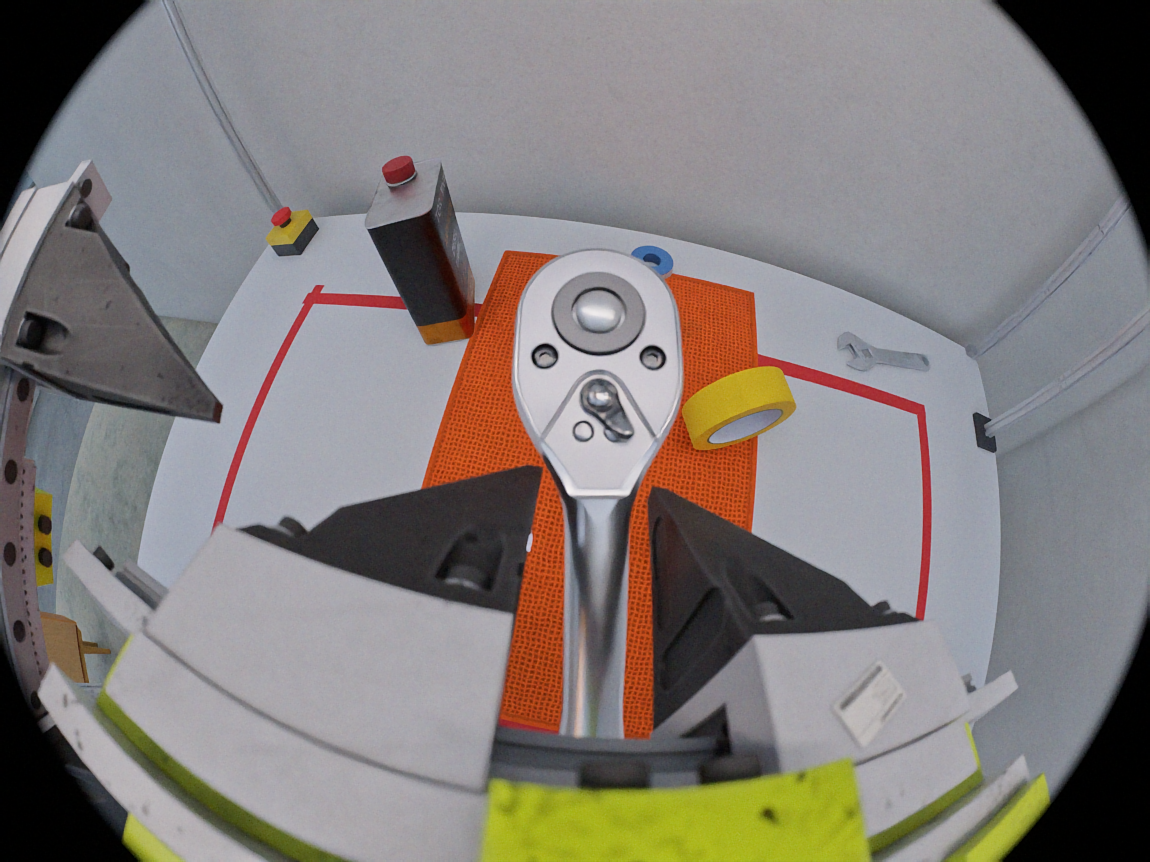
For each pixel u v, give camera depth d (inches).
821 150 13.98
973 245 13.21
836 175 14.89
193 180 21.22
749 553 2.82
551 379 3.64
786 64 10.46
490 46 13.07
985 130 6.94
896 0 4.31
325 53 12.41
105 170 14.99
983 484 15.41
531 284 3.81
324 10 9.40
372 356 18.56
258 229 29.09
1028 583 19.69
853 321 19.18
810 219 18.31
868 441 16.61
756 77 11.77
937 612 13.22
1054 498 18.64
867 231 17.08
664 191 20.28
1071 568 13.65
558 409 3.61
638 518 15.62
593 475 3.54
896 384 17.74
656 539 3.78
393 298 19.82
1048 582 16.57
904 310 20.84
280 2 7.74
